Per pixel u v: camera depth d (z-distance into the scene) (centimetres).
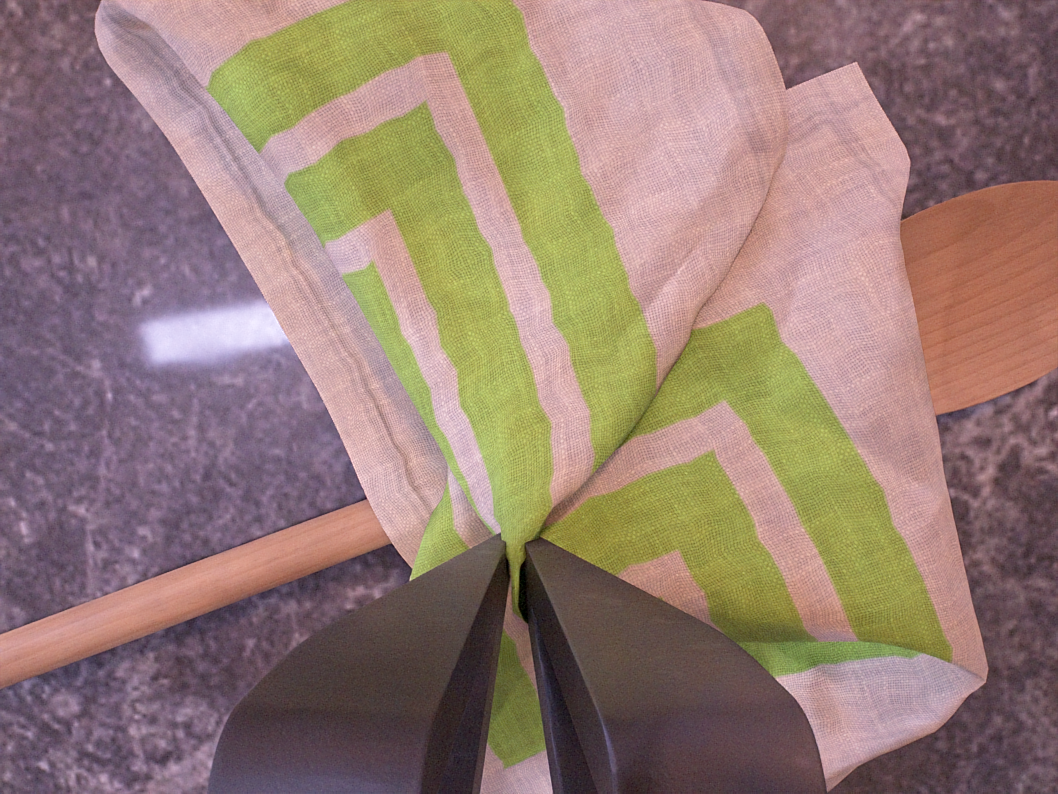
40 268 17.8
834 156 16.1
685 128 15.1
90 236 17.7
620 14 15.0
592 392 14.3
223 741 6.6
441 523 16.0
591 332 14.7
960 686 15.3
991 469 17.9
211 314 17.8
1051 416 17.7
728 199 15.1
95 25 16.5
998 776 18.9
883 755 18.9
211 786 6.4
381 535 16.8
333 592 18.6
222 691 19.0
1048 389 17.6
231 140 17.2
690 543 14.3
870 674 16.8
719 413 14.8
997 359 17.1
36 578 18.7
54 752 19.3
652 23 15.0
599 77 15.1
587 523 14.9
